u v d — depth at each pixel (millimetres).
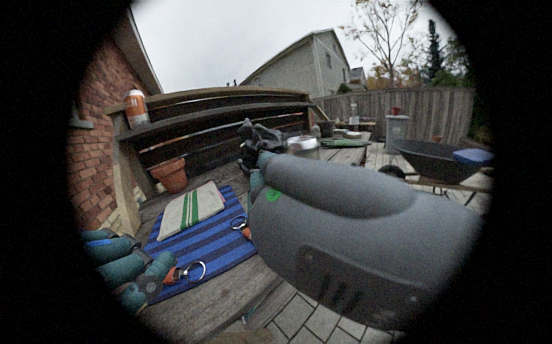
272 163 53
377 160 2037
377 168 1763
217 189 294
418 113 2102
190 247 133
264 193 56
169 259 53
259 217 50
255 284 91
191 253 123
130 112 182
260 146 261
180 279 81
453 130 1443
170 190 297
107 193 469
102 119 531
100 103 487
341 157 383
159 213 215
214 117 444
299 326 328
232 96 527
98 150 460
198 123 440
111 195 510
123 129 206
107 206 428
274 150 270
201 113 334
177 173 308
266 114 697
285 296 380
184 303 60
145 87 2028
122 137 174
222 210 219
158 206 245
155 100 267
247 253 128
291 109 849
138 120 203
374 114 3151
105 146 555
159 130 284
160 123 248
